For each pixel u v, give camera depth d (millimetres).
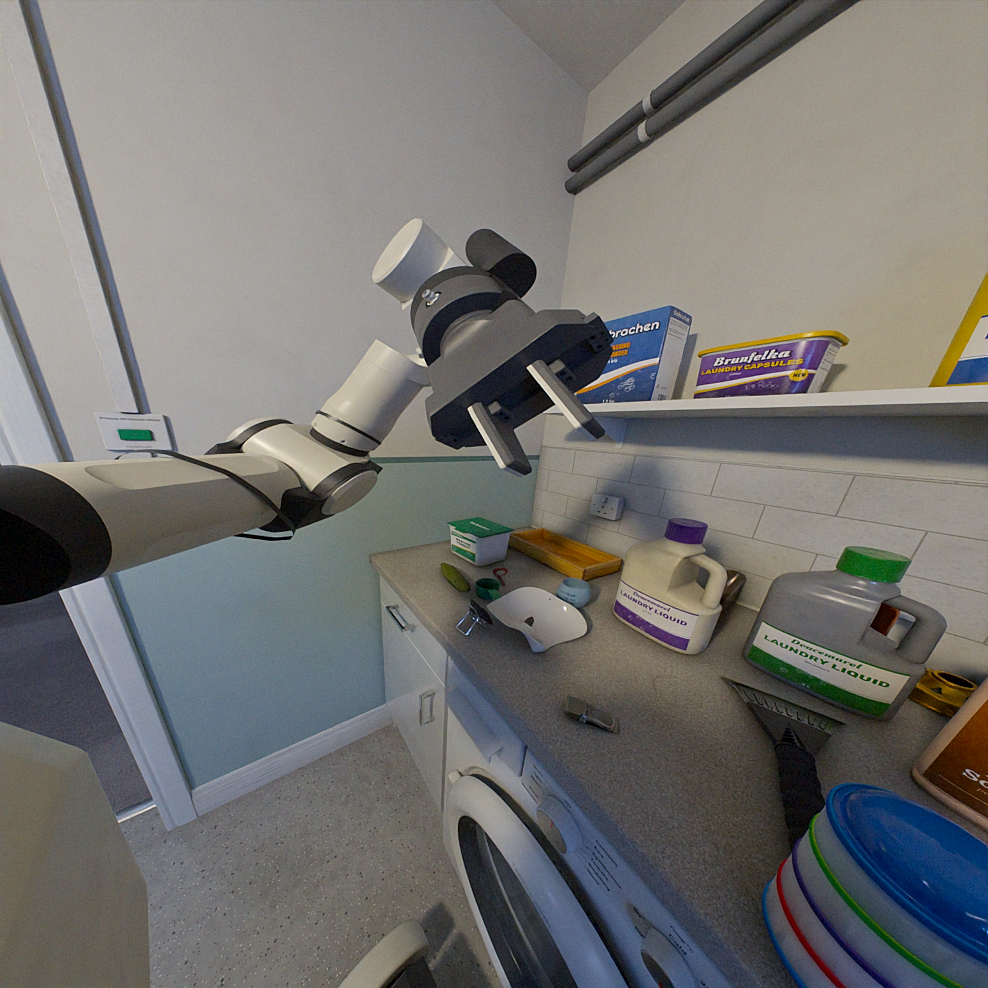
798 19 513
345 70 581
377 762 1023
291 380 683
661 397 684
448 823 603
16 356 476
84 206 476
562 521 1115
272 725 916
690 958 273
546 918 373
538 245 898
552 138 825
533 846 423
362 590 938
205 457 246
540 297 955
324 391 724
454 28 647
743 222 631
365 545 898
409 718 893
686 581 557
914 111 464
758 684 483
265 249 598
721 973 257
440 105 674
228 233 565
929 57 449
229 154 537
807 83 540
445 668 634
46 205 459
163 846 802
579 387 197
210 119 515
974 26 420
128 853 85
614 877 332
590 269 906
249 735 887
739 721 418
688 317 648
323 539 828
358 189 644
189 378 596
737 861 279
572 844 356
